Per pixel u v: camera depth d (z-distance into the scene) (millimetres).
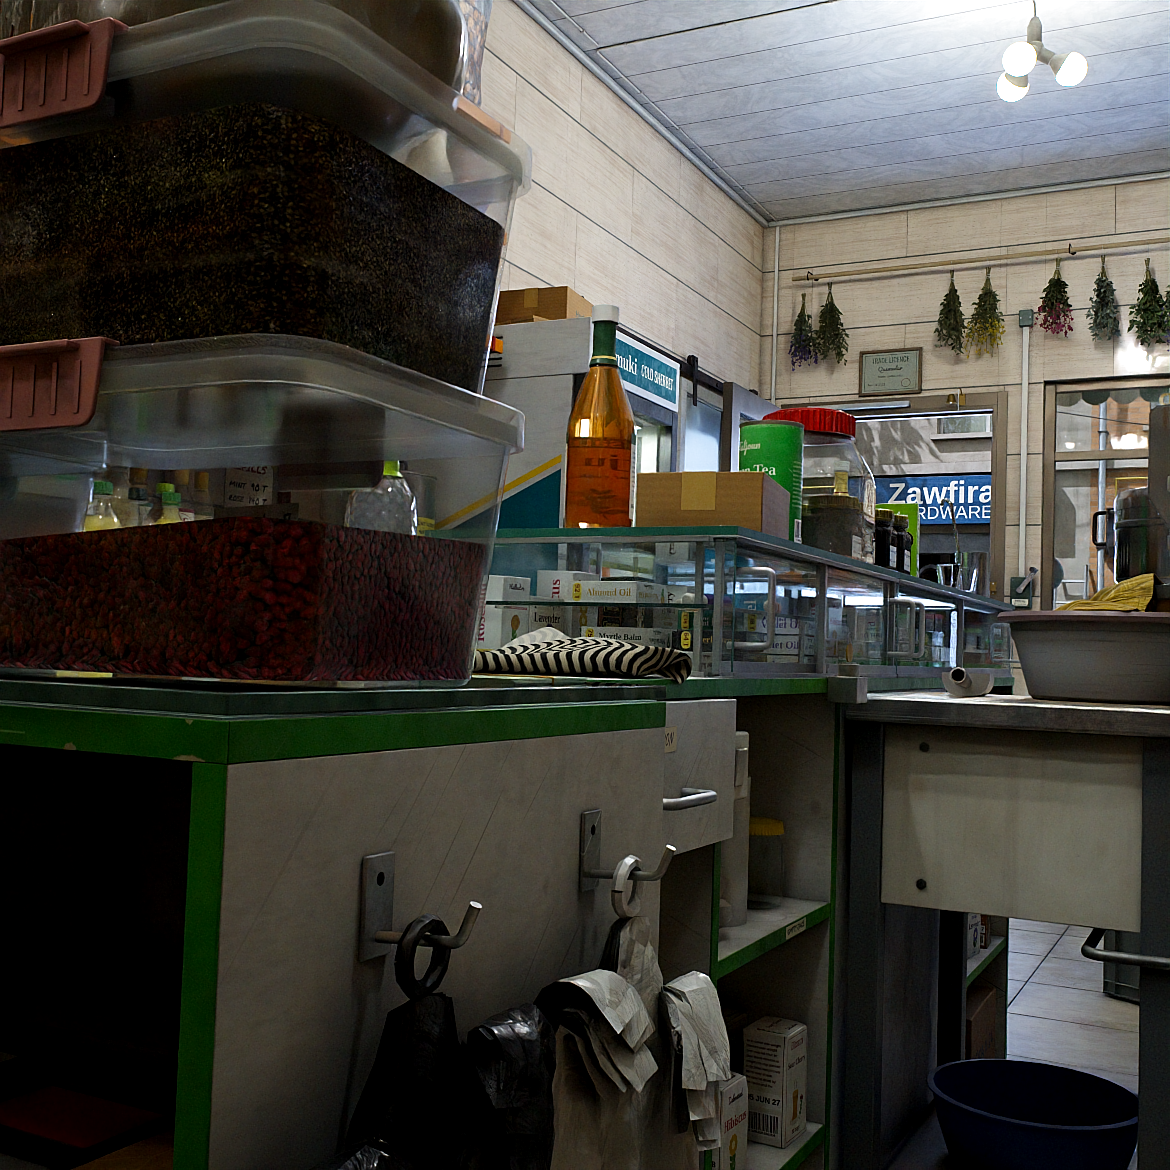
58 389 615
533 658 1143
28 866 1078
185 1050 547
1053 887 1607
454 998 704
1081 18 4421
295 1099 588
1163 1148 1527
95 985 1067
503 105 4342
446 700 695
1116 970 3767
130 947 1156
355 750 625
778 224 6554
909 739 1698
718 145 5626
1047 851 1612
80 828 1125
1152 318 5572
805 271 6504
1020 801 1630
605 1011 738
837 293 6421
